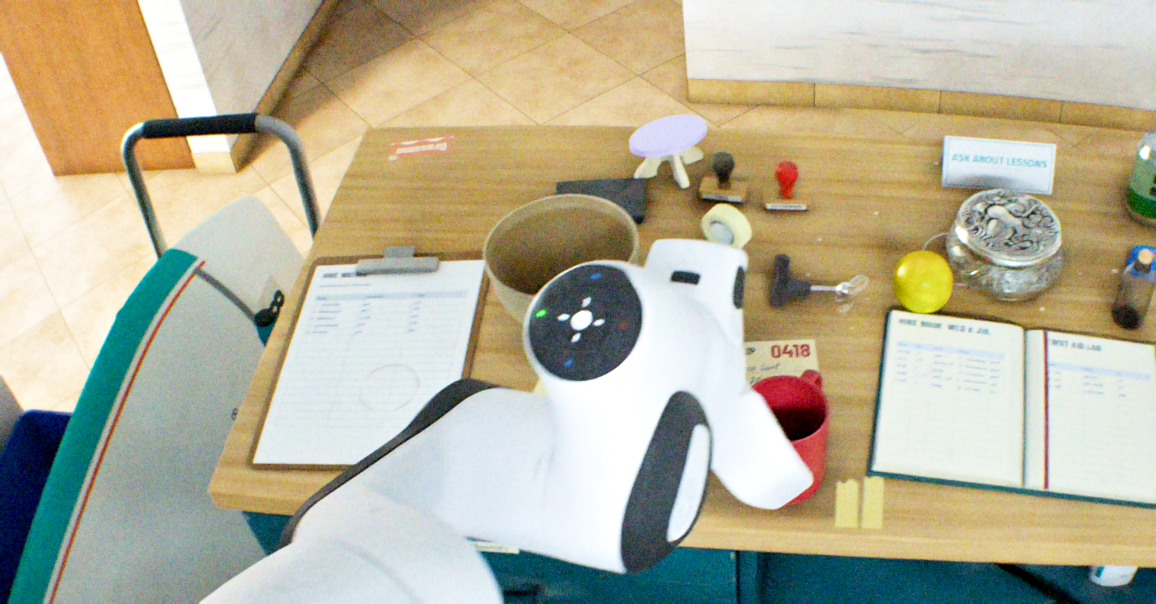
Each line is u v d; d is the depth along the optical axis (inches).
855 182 55.84
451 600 18.60
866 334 49.49
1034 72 111.67
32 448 83.49
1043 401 46.07
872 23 110.32
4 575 79.69
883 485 44.51
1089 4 104.12
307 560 17.71
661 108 120.34
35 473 83.94
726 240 52.81
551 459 26.71
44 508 55.49
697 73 117.97
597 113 120.50
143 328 63.83
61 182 122.41
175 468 65.20
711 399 29.69
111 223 116.16
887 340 48.80
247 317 73.09
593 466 25.98
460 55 129.97
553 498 26.52
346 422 48.02
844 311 50.41
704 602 48.16
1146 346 47.59
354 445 47.21
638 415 25.95
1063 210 53.90
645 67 125.50
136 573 60.88
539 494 26.69
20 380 102.14
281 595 16.68
